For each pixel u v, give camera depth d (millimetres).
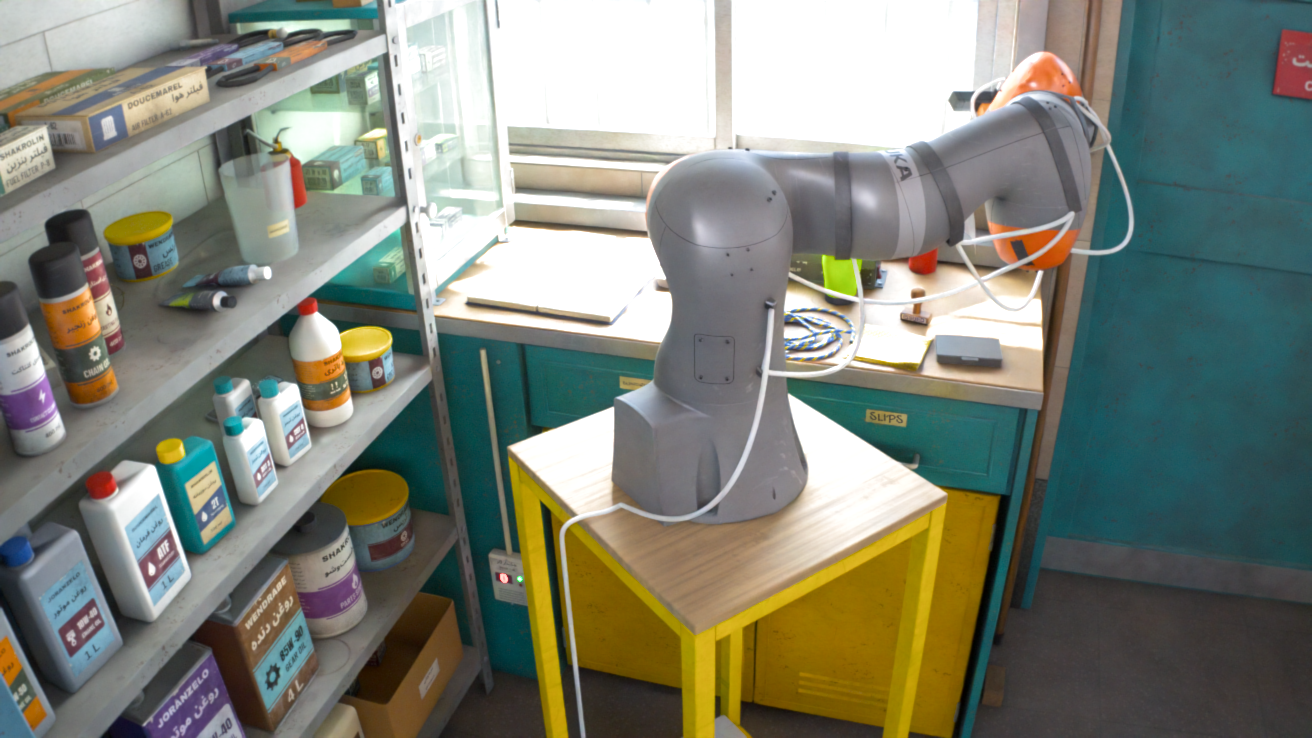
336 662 1788
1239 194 2064
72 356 1172
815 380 1778
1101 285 2259
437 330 1976
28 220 1008
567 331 1890
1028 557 2473
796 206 1276
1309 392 2224
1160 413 2374
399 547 2013
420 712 2119
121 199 1645
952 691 2091
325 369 1705
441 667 2204
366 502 1990
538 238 2277
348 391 1767
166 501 1420
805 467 1422
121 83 1246
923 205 1222
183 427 1770
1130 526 2545
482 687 2396
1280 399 2256
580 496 1402
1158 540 2538
